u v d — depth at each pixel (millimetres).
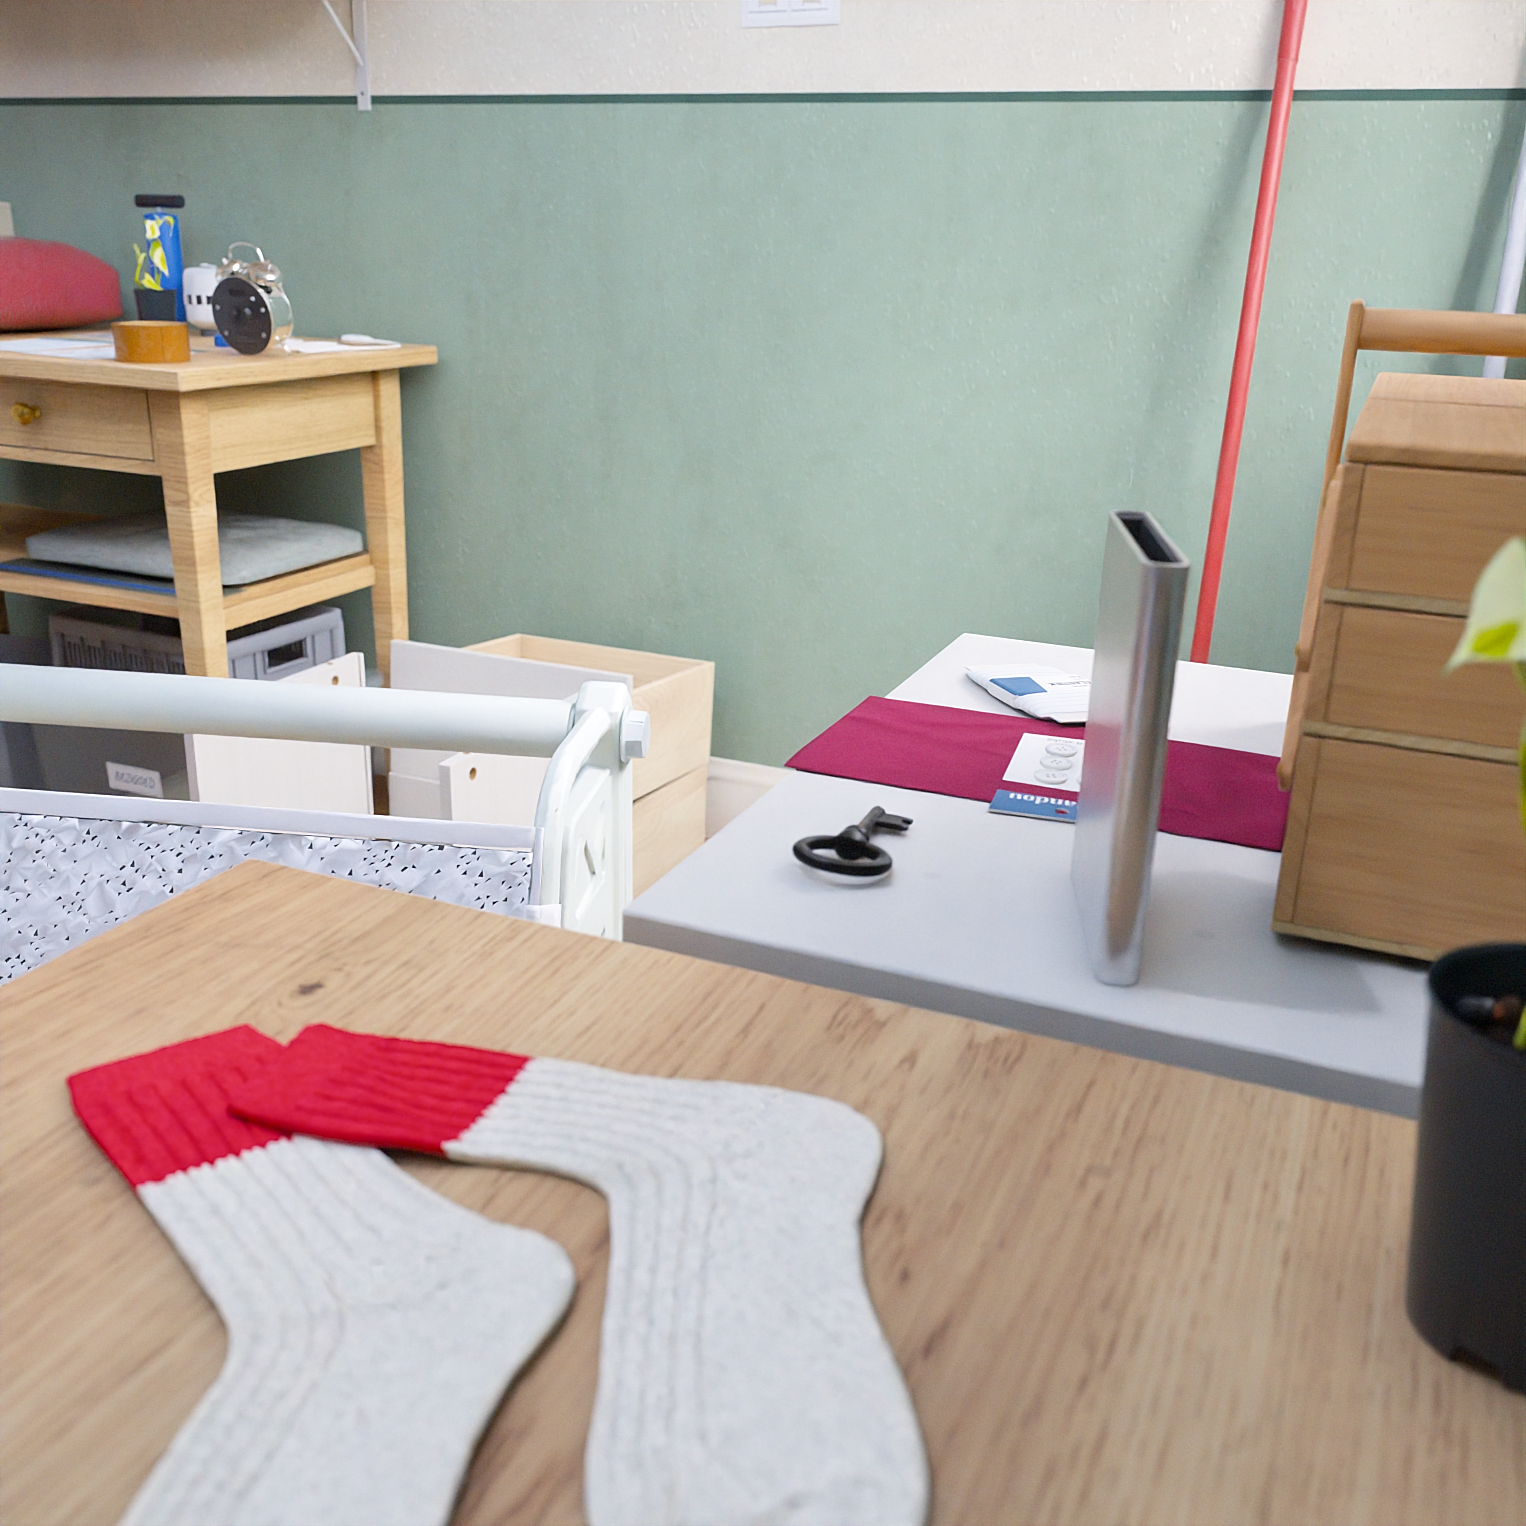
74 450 2127
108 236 2668
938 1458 300
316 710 1294
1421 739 484
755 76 2132
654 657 2393
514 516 2508
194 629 2134
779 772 2447
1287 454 2004
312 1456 288
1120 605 487
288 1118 392
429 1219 360
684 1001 474
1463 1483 298
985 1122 414
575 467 2435
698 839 2421
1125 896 481
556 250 2334
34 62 2618
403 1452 290
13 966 1167
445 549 2583
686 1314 331
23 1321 329
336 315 2529
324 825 1129
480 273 2398
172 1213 359
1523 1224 306
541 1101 411
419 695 1297
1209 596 1953
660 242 2263
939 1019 468
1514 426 512
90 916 1156
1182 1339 334
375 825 1125
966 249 2089
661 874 2308
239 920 520
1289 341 1962
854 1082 432
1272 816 633
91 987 472
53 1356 320
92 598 2208
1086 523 2137
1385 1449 305
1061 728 740
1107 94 1959
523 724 1275
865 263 2150
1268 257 1942
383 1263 344
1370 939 509
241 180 2523
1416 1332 339
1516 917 488
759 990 483
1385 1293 351
